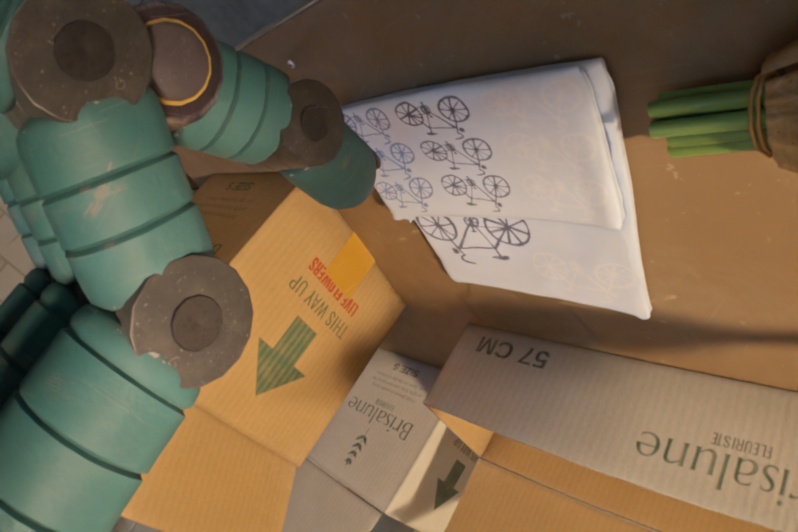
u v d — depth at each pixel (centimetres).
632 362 35.1
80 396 6.8
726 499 24.3
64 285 10.0
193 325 8.3
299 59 28.9
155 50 9.6
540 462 48.9
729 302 24.0
